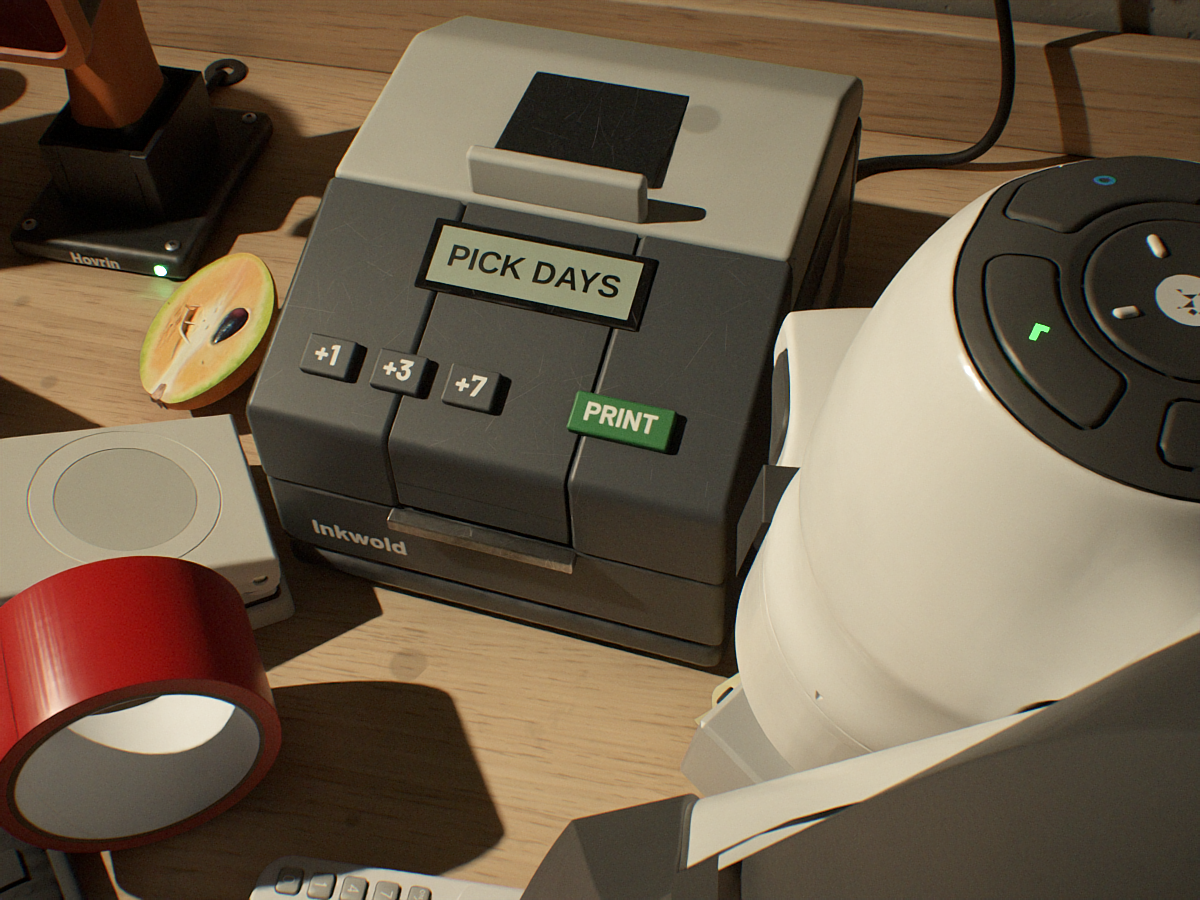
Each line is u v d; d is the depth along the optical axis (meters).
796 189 0.542
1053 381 0.232
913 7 0.727
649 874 0.232
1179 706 0.099
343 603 0.601
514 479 0.518
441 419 0.526
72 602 0.495
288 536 0.594
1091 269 0.242
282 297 0.711
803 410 0.389
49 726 0.475
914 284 0.260
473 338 0.535
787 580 0.341
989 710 0.292
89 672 0.478
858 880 0.135
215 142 0.763
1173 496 0.225
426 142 0.571
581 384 0.522
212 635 0.503
